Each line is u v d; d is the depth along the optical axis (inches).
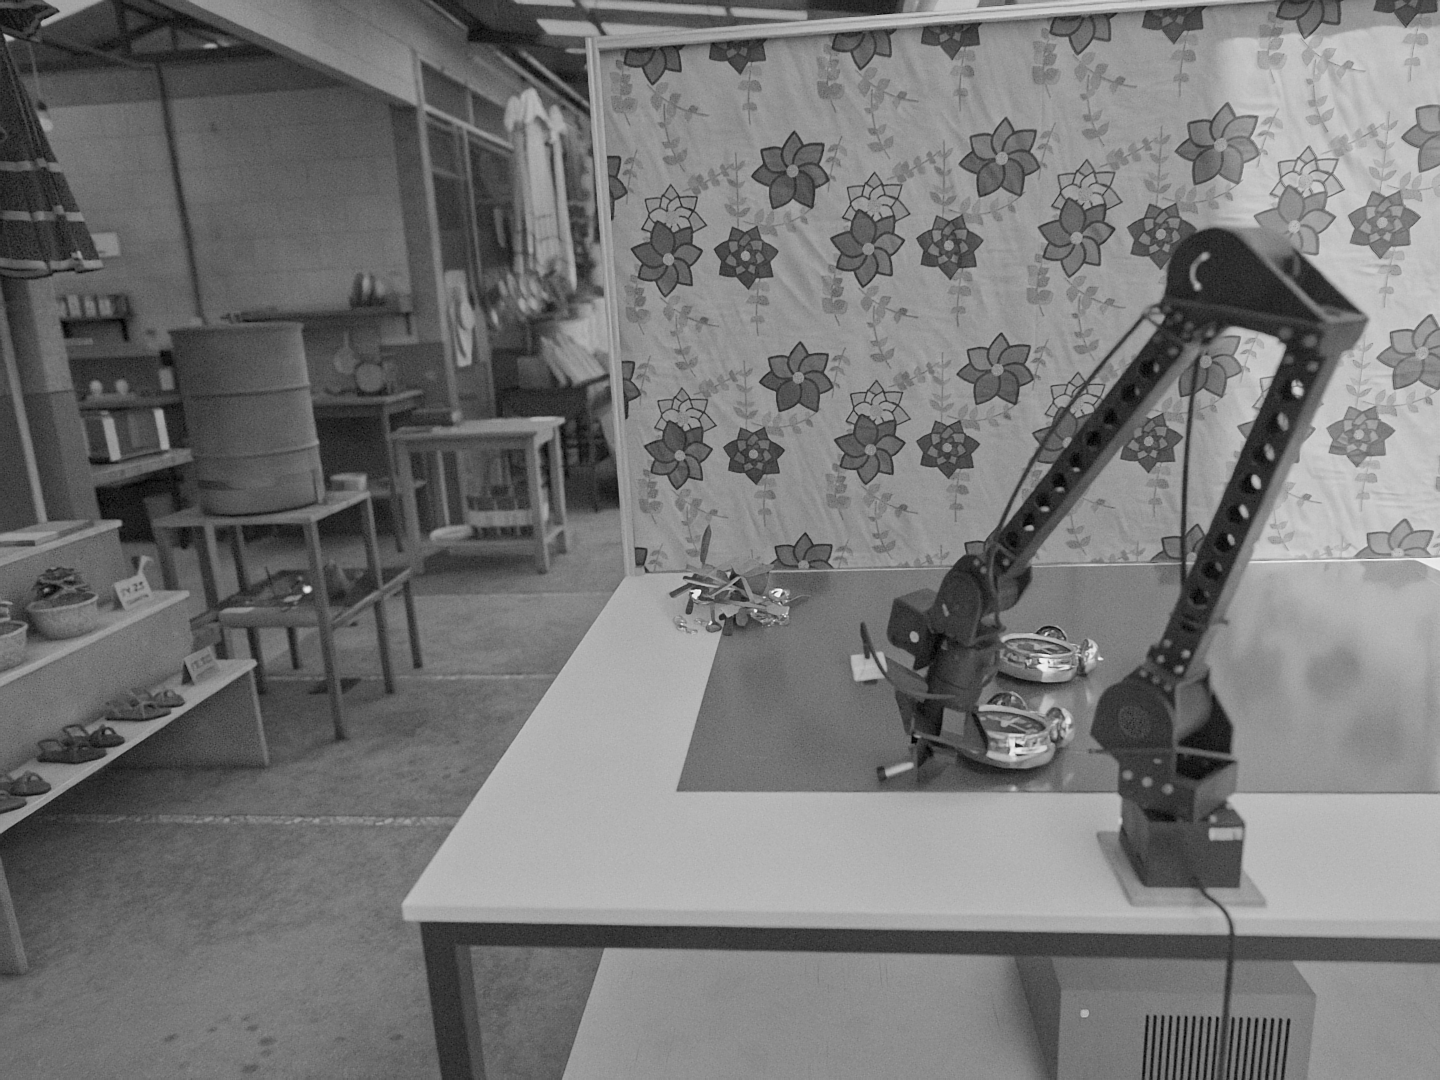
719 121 72.23
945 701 42.52
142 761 121.08
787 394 76.71
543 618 171.29
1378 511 74.72
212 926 88.55
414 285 228.42
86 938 87.69
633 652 63.01
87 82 224.24
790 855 39.38
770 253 74.25
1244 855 37.90
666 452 78.74
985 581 39.85
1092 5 67.45
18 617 99.96
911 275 73.52
